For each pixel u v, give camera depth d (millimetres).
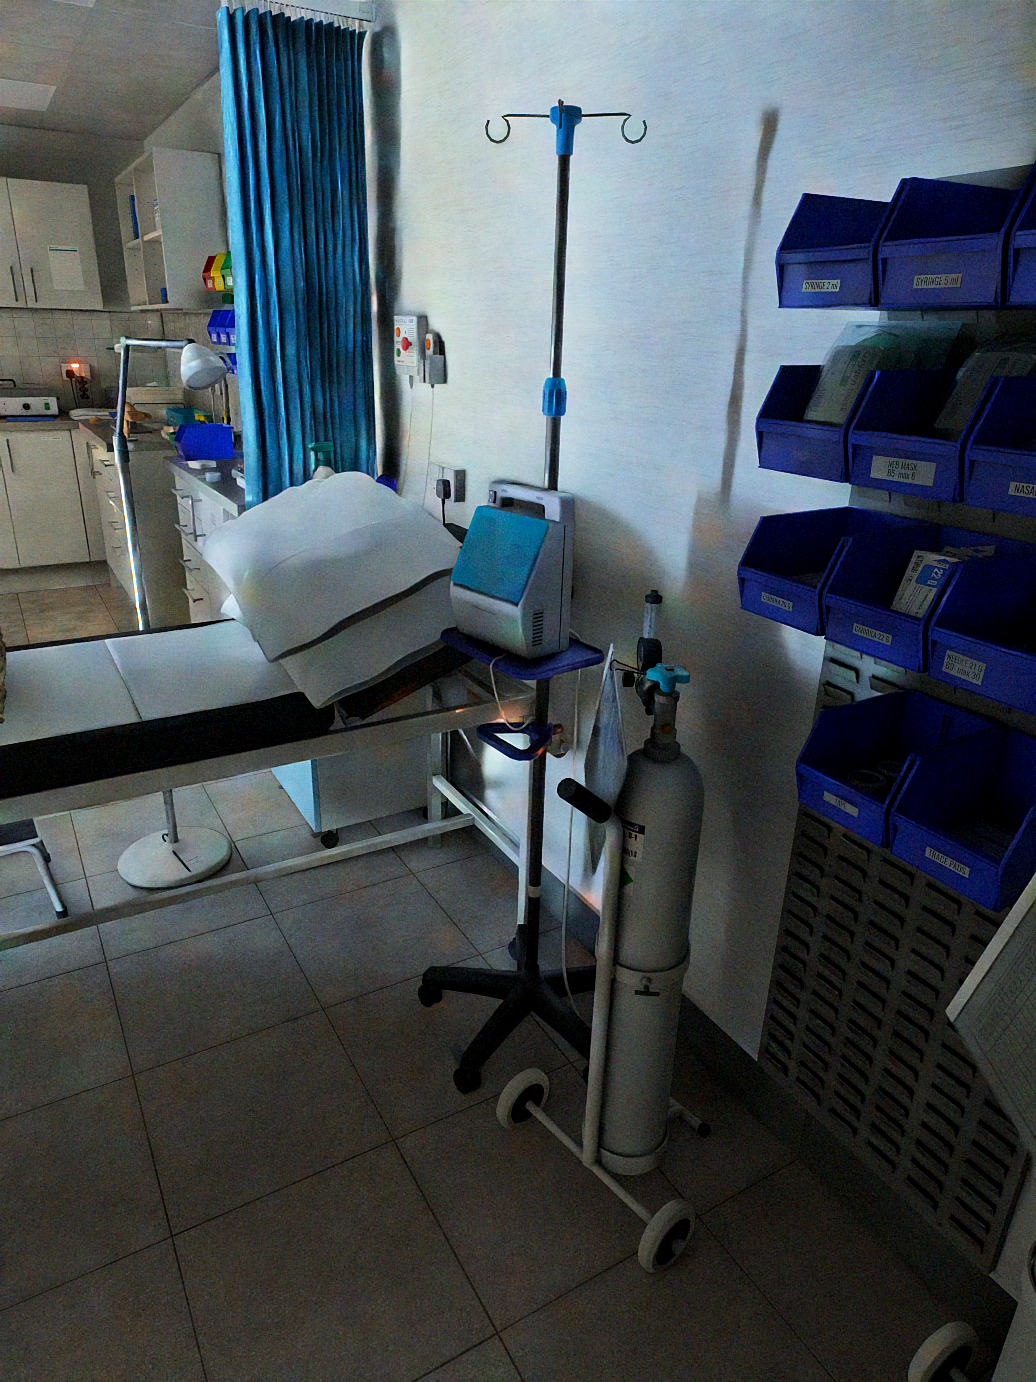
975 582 976
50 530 4868
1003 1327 1307
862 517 1251
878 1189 1476
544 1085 1685
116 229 5047
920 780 1055
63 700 1608
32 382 5084
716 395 1502
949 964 1267
